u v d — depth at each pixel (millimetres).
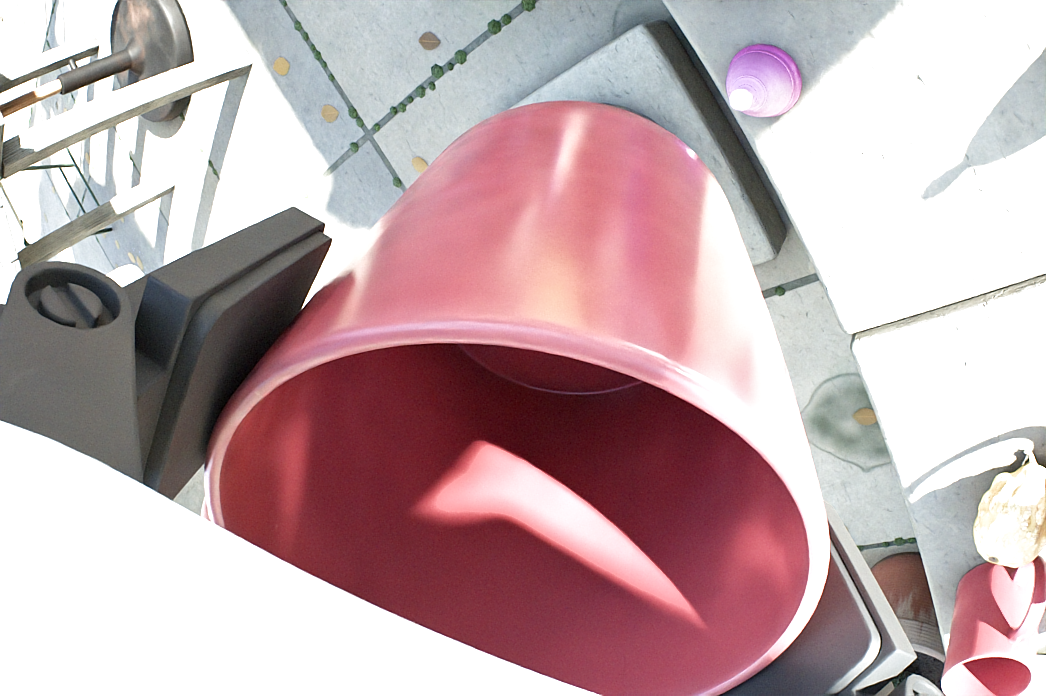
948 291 339
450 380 163
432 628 111
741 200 856
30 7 1860
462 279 64
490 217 77
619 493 140
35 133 962
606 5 894
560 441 161
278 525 96
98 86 1811
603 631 110
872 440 1032
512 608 119
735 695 84
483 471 147
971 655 347
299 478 104
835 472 1109
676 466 136
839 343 982
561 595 121
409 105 1194
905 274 352
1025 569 370
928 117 296
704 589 103
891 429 409
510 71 1045
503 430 161
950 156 300
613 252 71
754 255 888
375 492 124
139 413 52
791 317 1009
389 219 94
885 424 411
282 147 1451
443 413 154
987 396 354
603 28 919
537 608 119
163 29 1381
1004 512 332
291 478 101
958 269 329
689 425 142
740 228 879
